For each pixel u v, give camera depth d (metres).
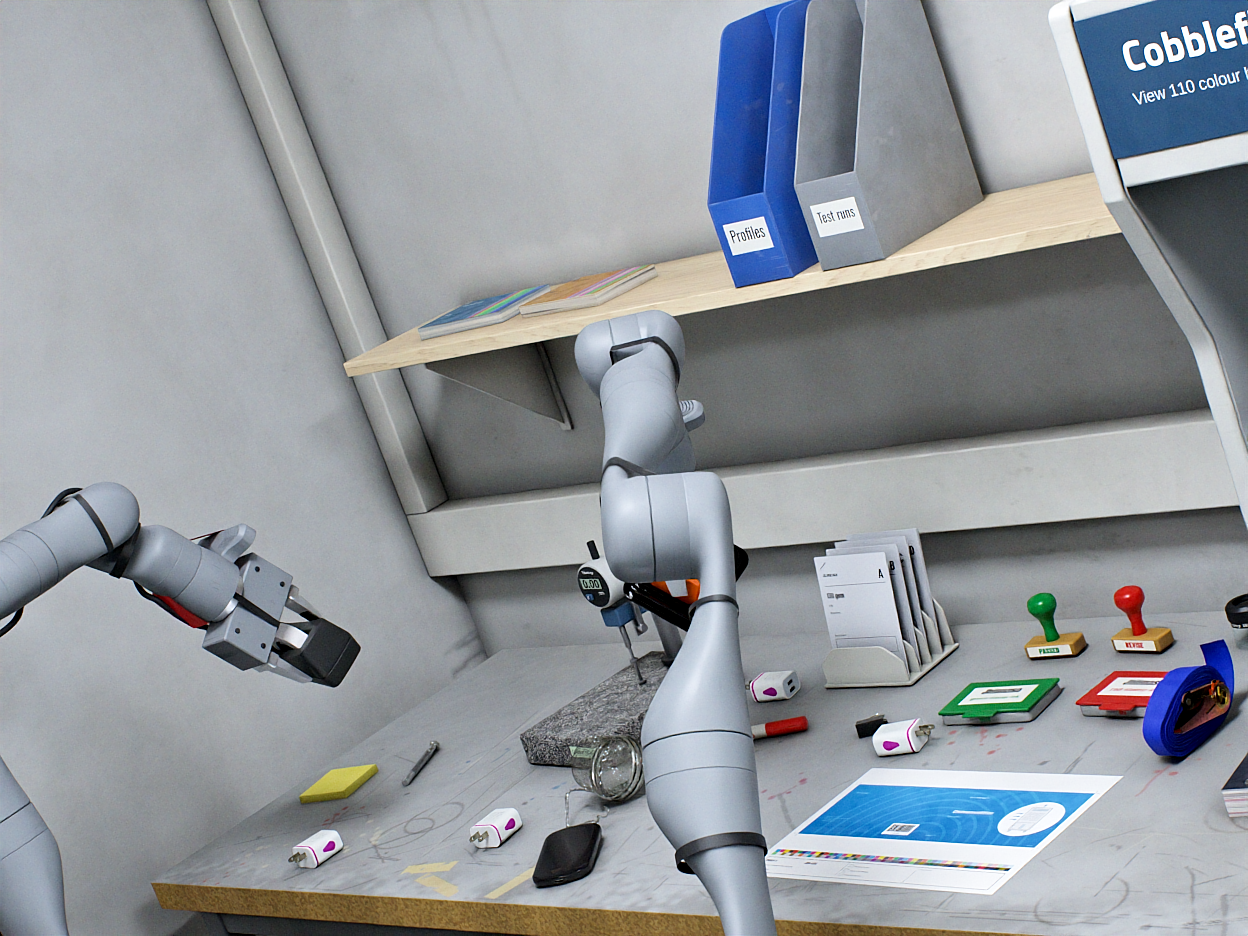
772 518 2.958
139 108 3.163
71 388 3.049
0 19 3.023
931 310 2.734
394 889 2.631
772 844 2.388
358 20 3.149
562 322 2.796
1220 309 1.866
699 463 3.072
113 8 3.147
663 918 2.325
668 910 2.320
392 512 3.410
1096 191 2.404
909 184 2.493
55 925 2.252
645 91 2.878
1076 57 1.763
